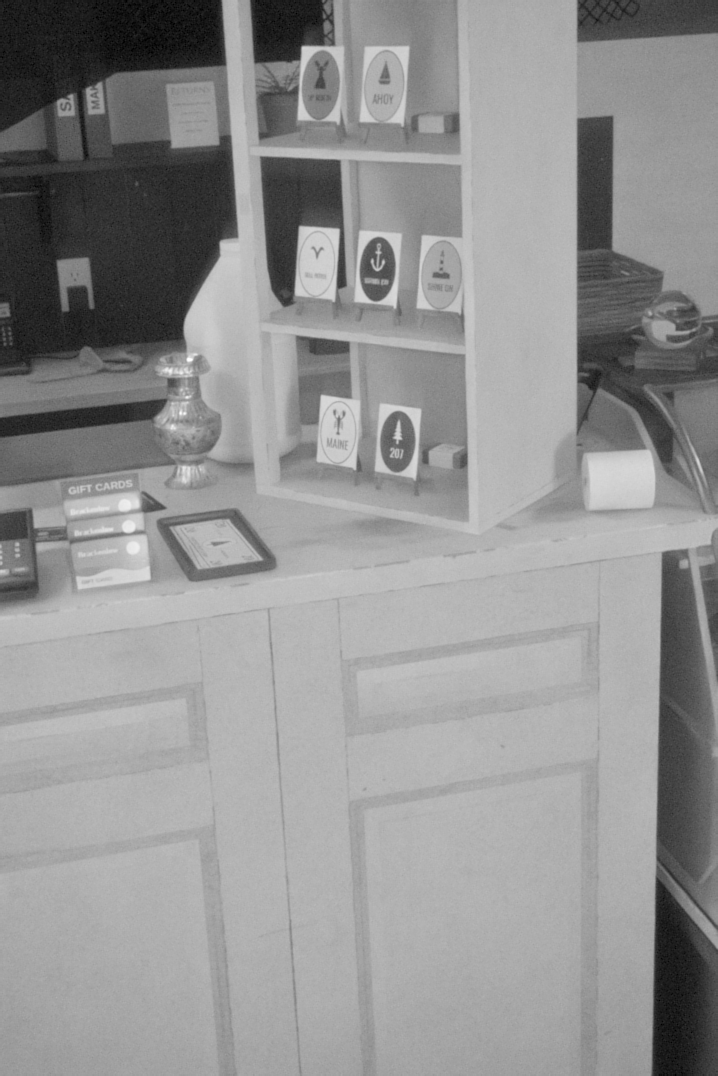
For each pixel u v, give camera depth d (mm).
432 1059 2245
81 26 3168
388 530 2024
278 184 3766
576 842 2198
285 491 2149
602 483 2014
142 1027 2107
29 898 2006
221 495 2179
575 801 2176
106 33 3196
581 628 2092
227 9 1967
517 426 2028
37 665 1911
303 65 2006
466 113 1826
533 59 1917
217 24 3611
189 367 2155
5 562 1866
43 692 1924
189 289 3790
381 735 2061
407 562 1925
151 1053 2123
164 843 2038
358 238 2253
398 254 2011
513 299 1969
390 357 2287
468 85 1814
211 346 2233
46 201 3491
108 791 1987
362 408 2328
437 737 2083
